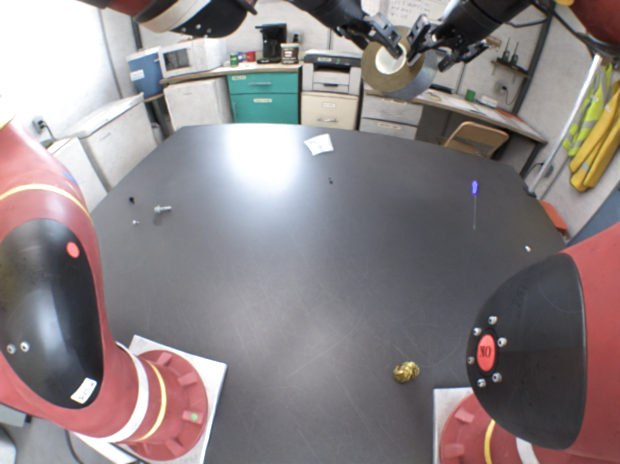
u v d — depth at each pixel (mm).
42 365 80
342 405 359
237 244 574
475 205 726
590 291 51
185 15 120
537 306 79
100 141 1096
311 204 682
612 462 63
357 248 585
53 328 90
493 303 125
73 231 126
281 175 772
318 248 579
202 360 380
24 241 83
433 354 420
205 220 623
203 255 546
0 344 61
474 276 545
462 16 193
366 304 489
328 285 514
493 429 237
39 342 80
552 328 65
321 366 403
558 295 68
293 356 412
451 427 310
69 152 850
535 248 627
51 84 793
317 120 1593
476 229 660
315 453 304
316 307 480
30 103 685
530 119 1492
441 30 234
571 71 895
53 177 140
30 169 124
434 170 865
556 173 1265
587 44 110
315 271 536
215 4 125
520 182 911
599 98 682
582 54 733
